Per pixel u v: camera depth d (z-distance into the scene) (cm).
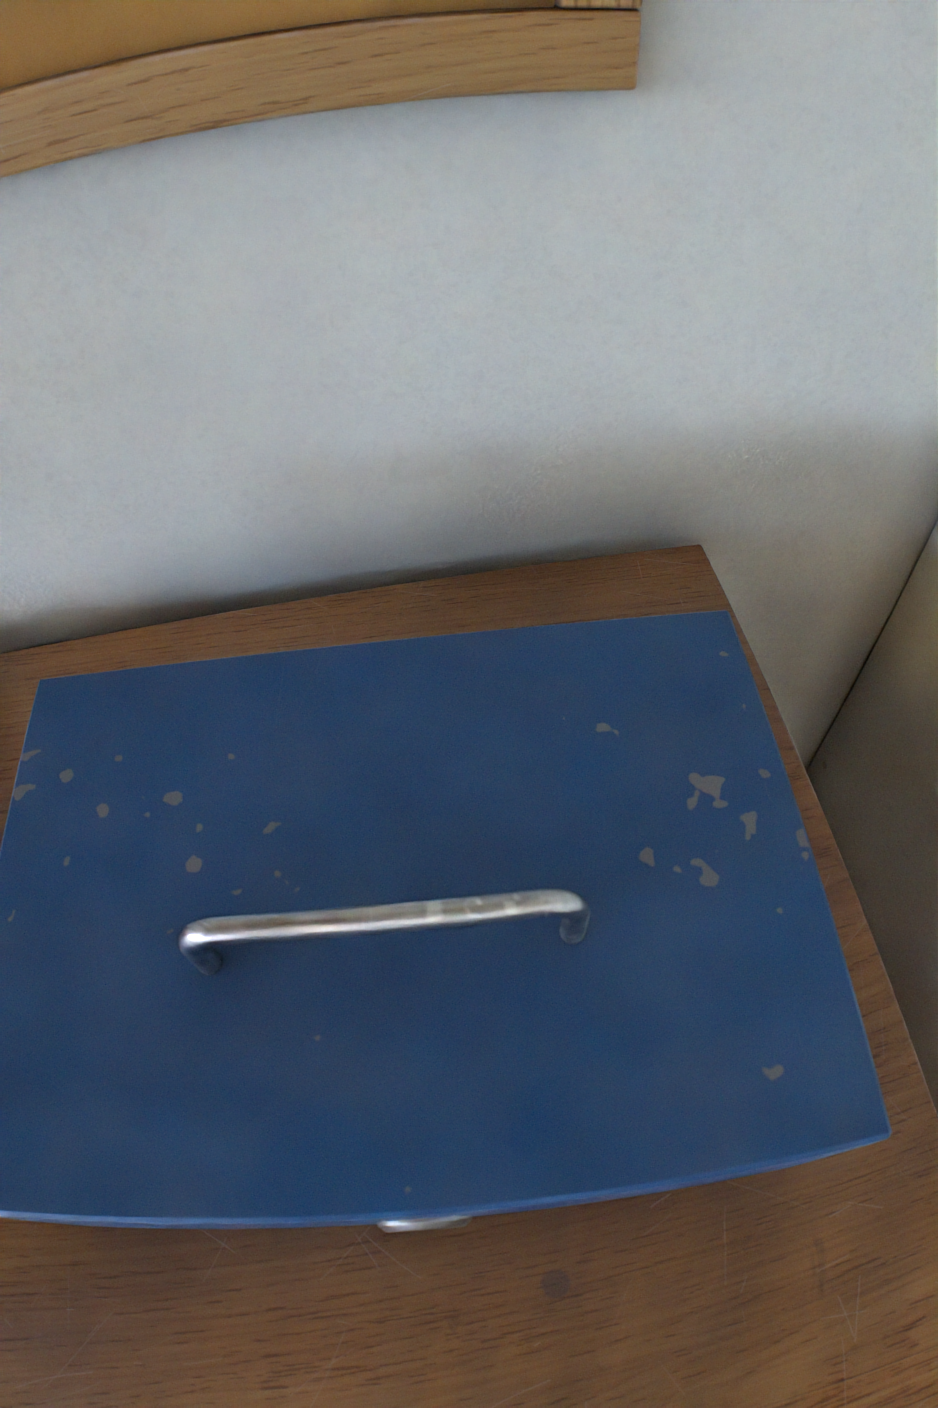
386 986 21.2
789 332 34.3
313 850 23.6
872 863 60.3
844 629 54.1
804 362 35.8
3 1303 22.7
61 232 25.6
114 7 19.0
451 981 21.2
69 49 19.7
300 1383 21.7
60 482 34.5
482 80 22.5
